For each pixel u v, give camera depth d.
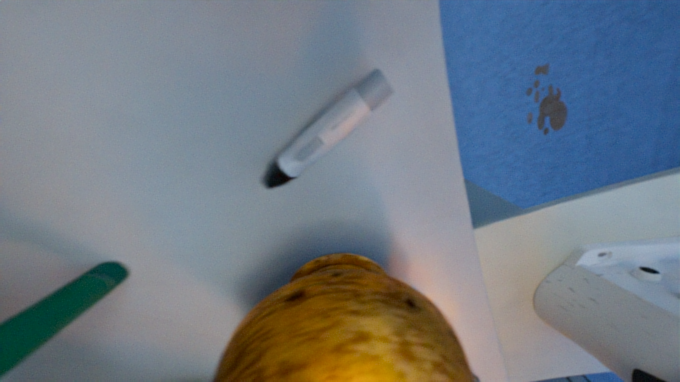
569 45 0.962
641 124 1.093
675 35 0.981
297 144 0.127
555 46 0.959
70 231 0.159
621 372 0.292
